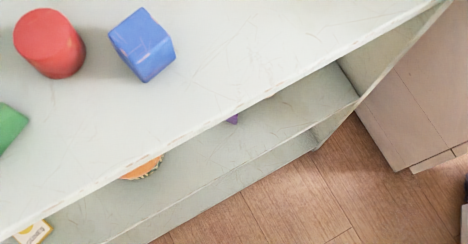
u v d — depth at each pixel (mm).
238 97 350
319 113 692
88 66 356
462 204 1075
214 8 370
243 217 1063
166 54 336
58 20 322
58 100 349
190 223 1058
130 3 371
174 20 367
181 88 352
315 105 695
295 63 358
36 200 329
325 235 1054
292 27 366
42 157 337
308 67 358
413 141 931
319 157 1102
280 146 1016
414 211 1070
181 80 354
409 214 1068
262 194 1077
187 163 670
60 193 330
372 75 629
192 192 661
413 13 374
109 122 344
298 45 362
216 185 992
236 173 999
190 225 1057
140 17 323
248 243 1048
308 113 692
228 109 348
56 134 342
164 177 665
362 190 1082
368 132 1119
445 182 1089
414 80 818
